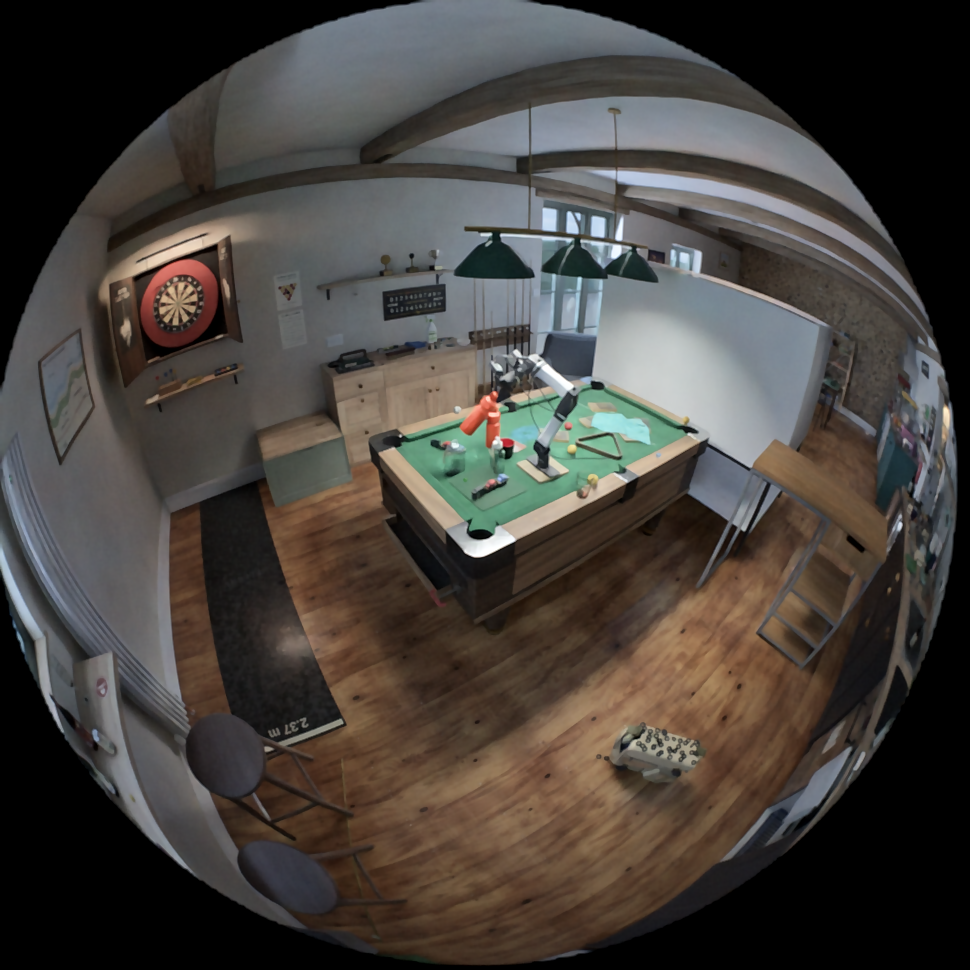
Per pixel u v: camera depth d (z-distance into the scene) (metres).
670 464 2.076
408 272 3.051
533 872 0.999
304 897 0.436
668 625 2.093
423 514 1.745
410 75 0.953
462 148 2.630
